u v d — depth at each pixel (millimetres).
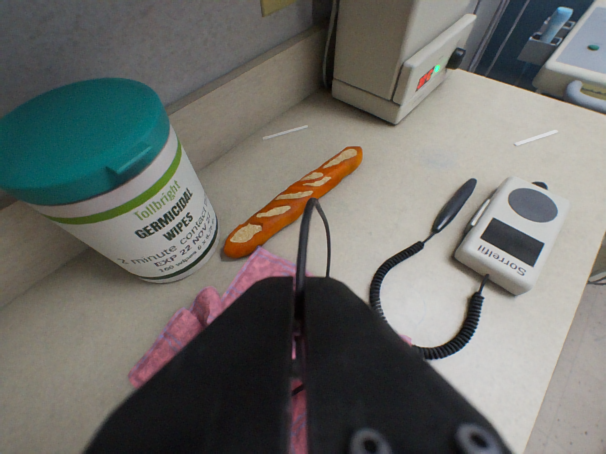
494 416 230
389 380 57
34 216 280
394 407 51
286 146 433
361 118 463
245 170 408
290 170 403
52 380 263
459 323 273
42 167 168
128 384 258
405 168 394
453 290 292
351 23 380
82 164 168
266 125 466
